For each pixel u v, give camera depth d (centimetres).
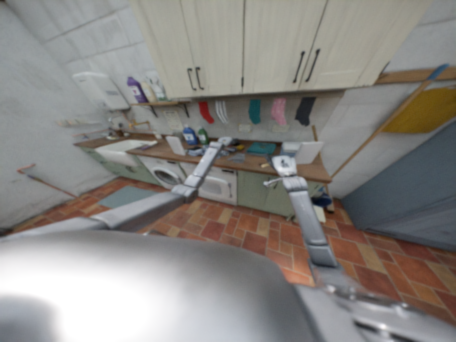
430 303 73.4
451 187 64.8
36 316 5.4
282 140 113.9
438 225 79.0
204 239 112.5
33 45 117.1
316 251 40.2
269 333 5.6
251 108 80.0
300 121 76.4
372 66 48.7
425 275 84.7
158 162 121.2
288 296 8.2
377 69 48.9
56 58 127.0
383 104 75.3
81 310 5.6
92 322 5.2
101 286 6.6
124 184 195.4
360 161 106.6
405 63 61.5
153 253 9.1
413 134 81.3
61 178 154.2
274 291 7.9
